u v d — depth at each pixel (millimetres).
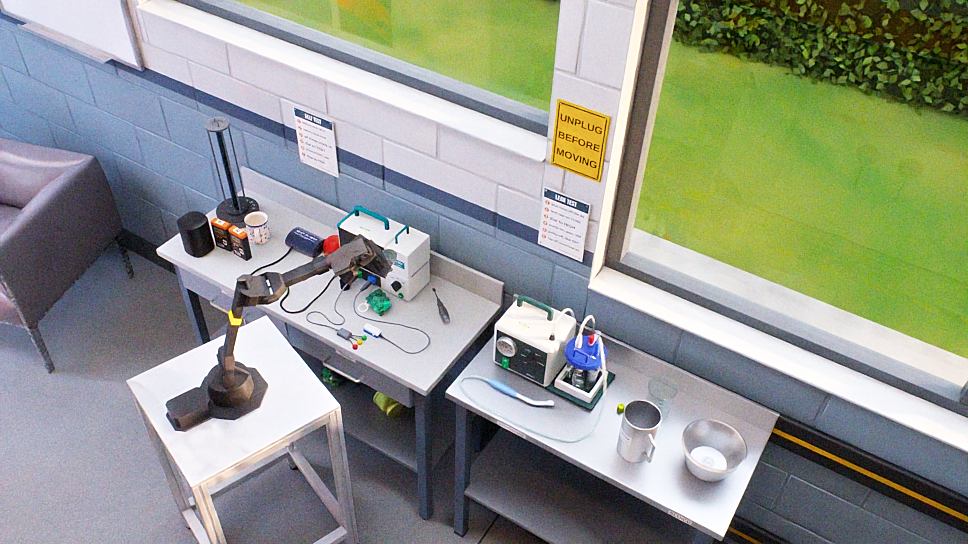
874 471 2429
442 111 2602
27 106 3988
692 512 2334
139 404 2590
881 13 5747
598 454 2464
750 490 2808
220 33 2917
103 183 3756
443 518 3246
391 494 3315
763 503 2811
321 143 2947
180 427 2468
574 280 2673
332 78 2723
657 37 2138
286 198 3222
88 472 3336
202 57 3038
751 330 2512
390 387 2752
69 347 3811
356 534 3083
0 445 3413
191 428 2476
